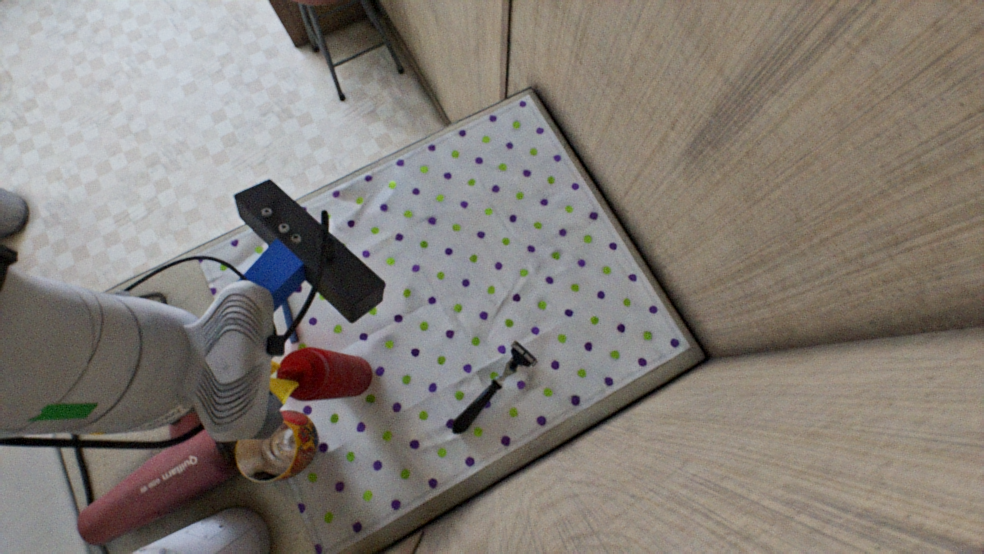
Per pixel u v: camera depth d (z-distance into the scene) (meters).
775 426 0.296
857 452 0.218
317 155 1.537
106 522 0.504
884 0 0.240
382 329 0.617
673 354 0.609
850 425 0.246
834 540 0.171
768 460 0.257
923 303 0.302
